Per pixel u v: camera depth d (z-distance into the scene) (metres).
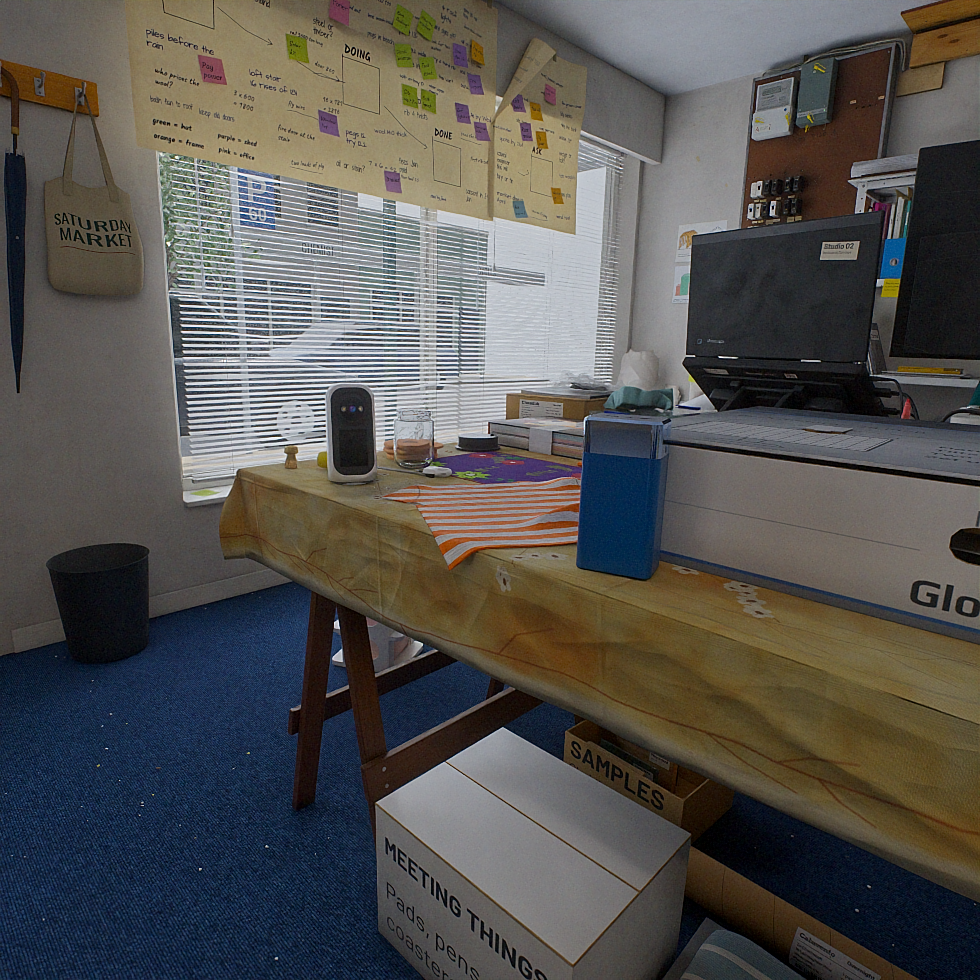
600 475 0.621
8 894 1.110
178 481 2.234
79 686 1.788
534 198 3.040
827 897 1.152
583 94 3.126
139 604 1.958
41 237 1.832
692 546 0.659
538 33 2.887
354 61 2.286
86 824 1.280
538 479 1.085
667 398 1.569
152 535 2.204
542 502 0.922
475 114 2.716
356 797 1.385
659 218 3.803
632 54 3.149
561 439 1.314
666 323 3.870
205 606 2.350
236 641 2.085
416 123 2.514
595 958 0.790
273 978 0.980
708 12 2.724
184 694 1.766
